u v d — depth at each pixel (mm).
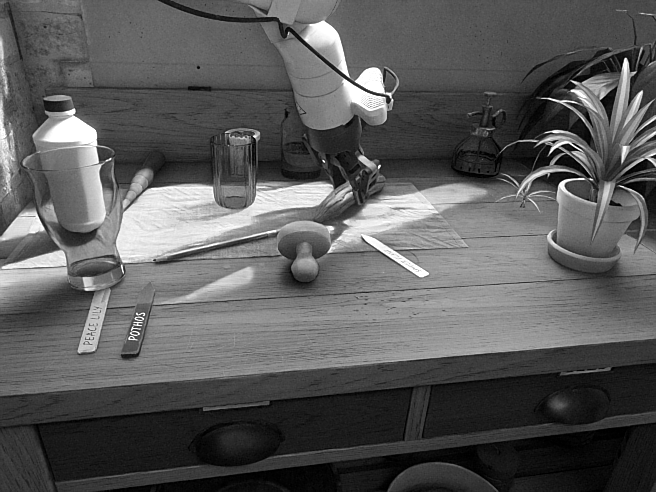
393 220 751
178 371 453
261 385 463
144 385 439
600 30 970
